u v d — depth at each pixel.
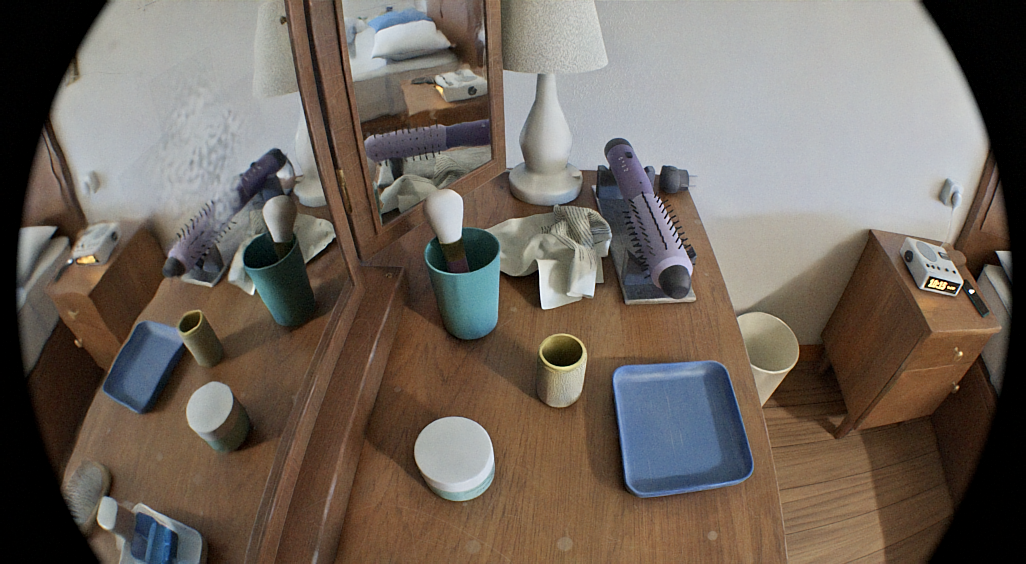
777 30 0.695
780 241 1.055
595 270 0.543
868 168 0.860
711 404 0.421
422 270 0.584
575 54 0.509
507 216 0.666
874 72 0.687
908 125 0.745
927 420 1.072
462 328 0.483
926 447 0.994
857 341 1.030
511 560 0.322
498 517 0.352
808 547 0.878
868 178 0.879
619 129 0.912
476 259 0.500
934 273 0.730
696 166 0.948
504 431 0.415
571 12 0.481
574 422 0.420
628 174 0.606
